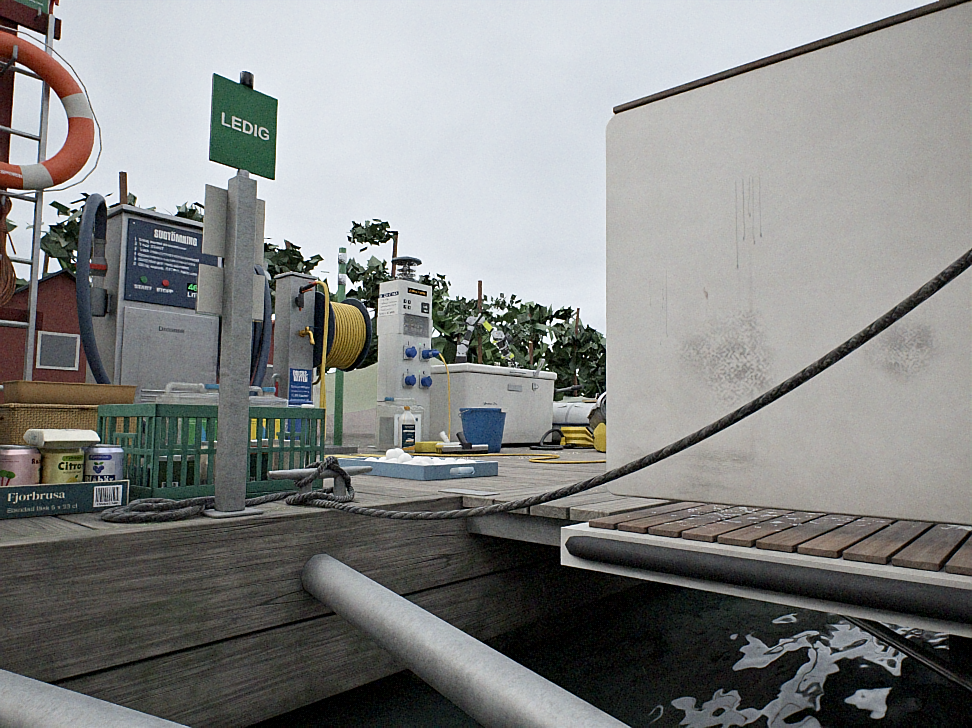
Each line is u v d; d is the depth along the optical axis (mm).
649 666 1703
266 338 3279
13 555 895
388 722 1370
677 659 1756
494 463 2129
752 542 982
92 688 964
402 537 1416
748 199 1153
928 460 963
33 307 2793
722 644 1880
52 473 1166
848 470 1028
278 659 1189
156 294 2981
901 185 1008
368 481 1885
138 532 1016
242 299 1210
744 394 1135
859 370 1027
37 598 914
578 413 5050
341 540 1297
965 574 809
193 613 1074
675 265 1230
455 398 4377
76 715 585
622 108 1319
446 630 832
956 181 964
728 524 1129
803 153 1100
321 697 1253
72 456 1184
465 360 4724
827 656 1791
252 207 1233
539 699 646
